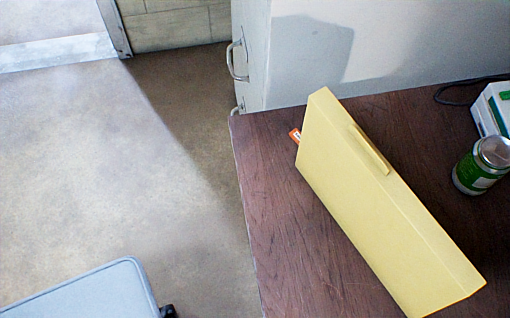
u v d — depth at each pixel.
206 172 1.723
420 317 0.774
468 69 1.055
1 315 1.096
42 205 1.673
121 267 1.137
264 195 0.905
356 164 0.691
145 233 1.638
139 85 1.856
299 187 0.911
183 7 1.733
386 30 0.882
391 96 0.987
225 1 1.744
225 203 1.680
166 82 1.862
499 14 0.899
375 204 0.704
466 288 0.609
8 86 1.851
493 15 0.899
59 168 1.725
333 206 0.858
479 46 0.982
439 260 0.624
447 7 0.855
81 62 1.894
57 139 1.768
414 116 0.970
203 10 1.764
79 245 1.621
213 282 1.578
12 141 1.764
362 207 0.750
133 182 1.707
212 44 1.930
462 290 0.611
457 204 0.900
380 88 1.061
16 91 1.843
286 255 0.862
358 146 0.683
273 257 0.861
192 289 1.570
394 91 0.991
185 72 1.880
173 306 1.519
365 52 0.931
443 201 0.902
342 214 0.840
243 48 1.291
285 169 0.925
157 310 1.110
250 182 0.914
